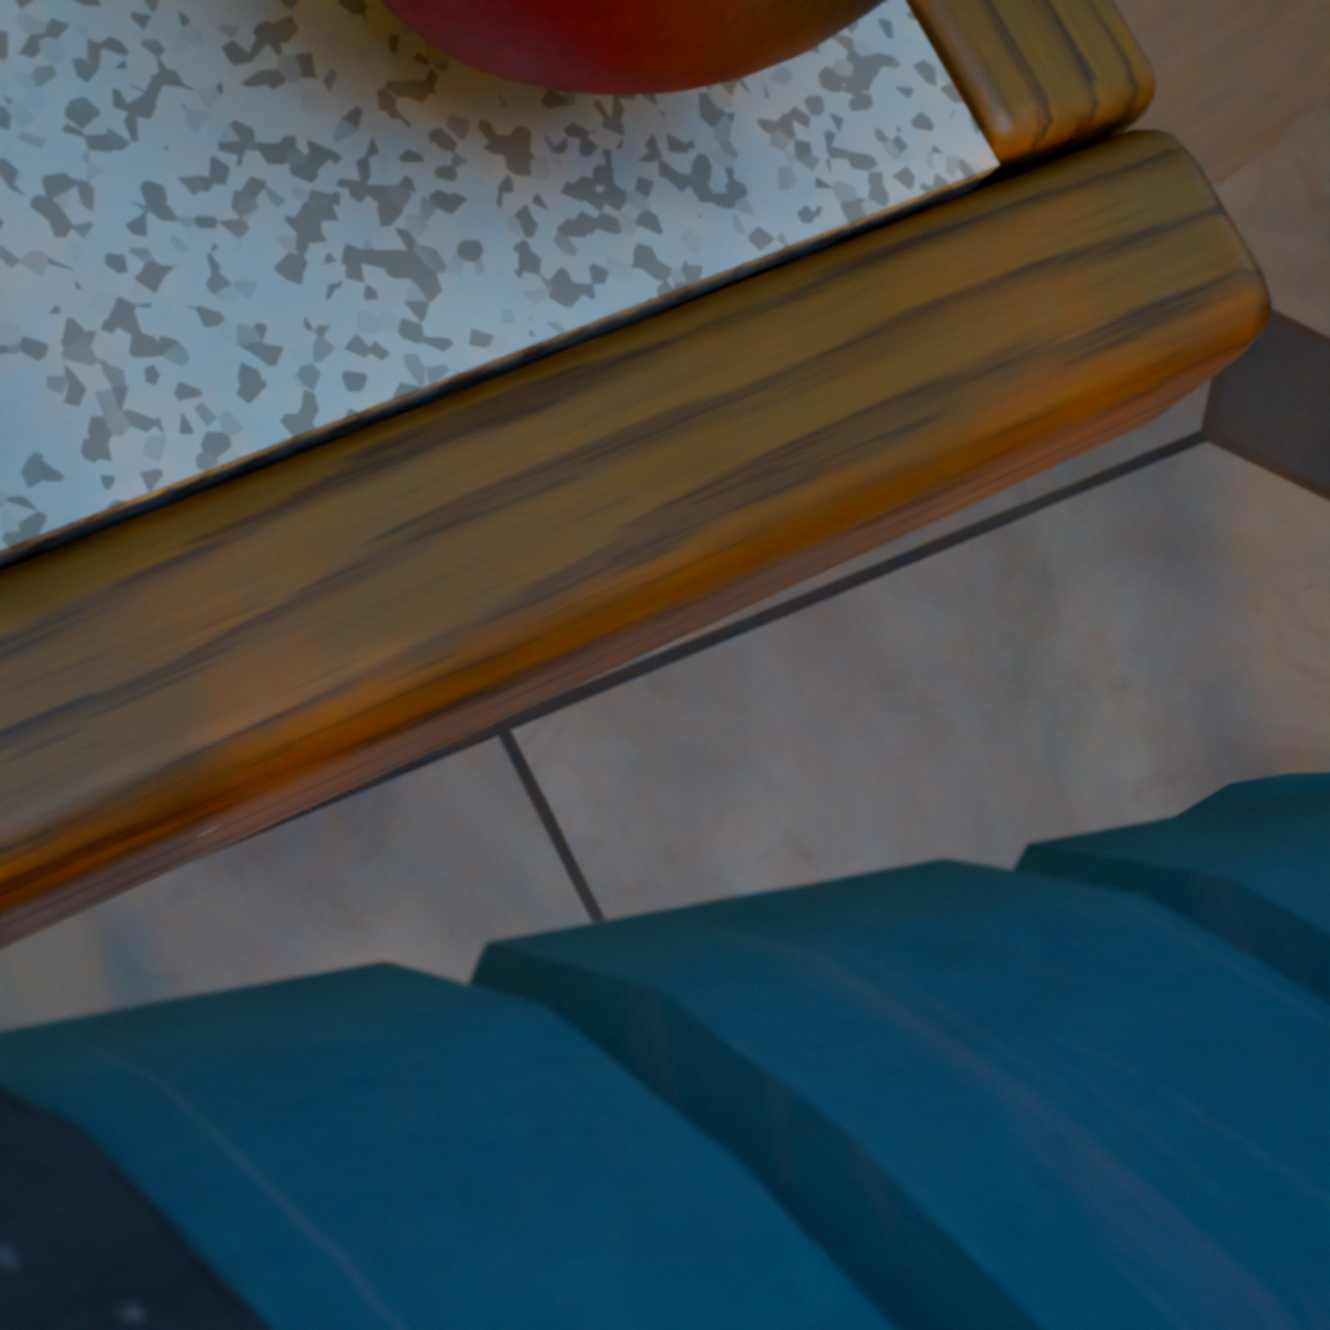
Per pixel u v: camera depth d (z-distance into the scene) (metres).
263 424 0.292
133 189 0.294
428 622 0.291
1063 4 0.349
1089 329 0.335
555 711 1.157
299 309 0.297
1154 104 0.971
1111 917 0.051
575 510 0.302
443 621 0.292
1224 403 1.336
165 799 0.277
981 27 0.343
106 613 0.279
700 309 0.318
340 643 0.287
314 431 0.295
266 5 0.307
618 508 0.304
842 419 0.318
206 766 0.279
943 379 0.325
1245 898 0.053
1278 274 1.374
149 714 0.277
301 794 0.296
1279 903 0.052
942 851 1.205
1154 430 1.316
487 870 1.125
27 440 0.282
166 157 0.297
